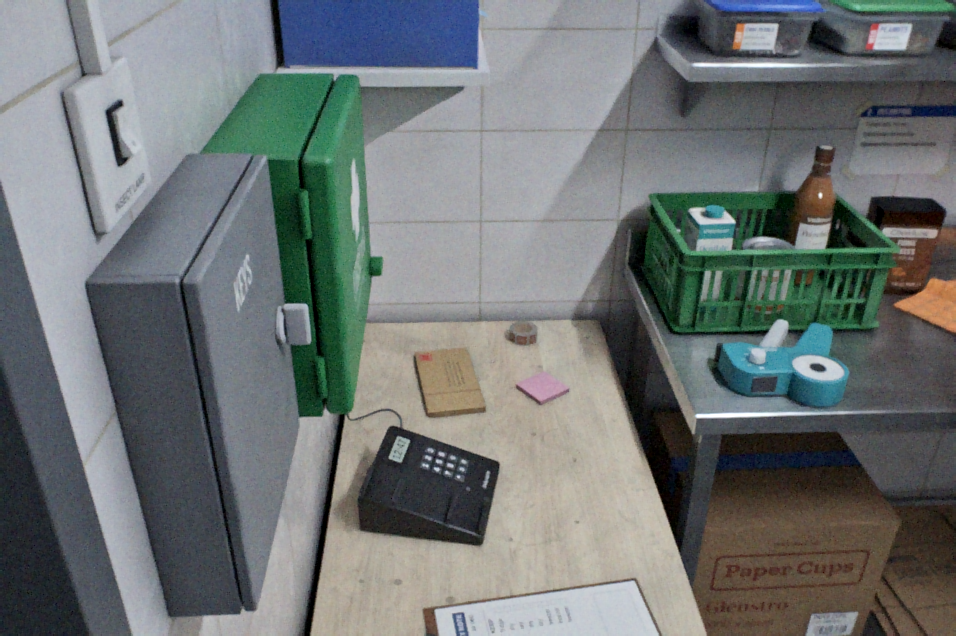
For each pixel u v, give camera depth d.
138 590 0.557
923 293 1.707
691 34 1.626
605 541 1.309
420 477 1.357
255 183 0.636
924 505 2.188
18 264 0.405
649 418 2.088
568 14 1.600
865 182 1.801
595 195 1.786
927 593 1.896
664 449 1.842
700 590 1.687
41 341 0.427
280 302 0.726
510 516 1.355
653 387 2.042
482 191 1.769
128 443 0.537
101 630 0.495
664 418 1.910
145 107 0.585
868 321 1.584
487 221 1.804
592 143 1.729
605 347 1.813
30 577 0.456
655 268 1.729
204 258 0.510
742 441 1.837
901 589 1.906
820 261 1.513
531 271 1.869
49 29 0.443
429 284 1.872
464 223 1.803
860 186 1.805
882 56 1.472
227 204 0.587
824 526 1.620
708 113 1.709
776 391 1.392
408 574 1.246
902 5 1.414
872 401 1.386
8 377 0.394
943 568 1.962
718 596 1.700
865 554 1.668
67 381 0.457
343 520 1.344
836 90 1.698
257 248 0.639
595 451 1.502
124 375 0.512
